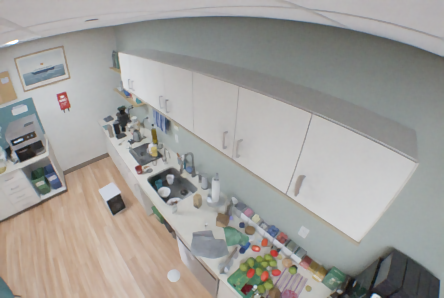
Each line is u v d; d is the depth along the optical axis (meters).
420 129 0.629
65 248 2.163
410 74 0.594
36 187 2.680
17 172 2.213
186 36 1.591
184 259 2.002
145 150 2.657
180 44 1.696
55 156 3.085
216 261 1.456
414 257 0.757
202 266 1.575
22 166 2.230
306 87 0.983
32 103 2.463
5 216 2.225
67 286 1.762
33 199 2.529
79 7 0.333
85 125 3.294
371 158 0.573
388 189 0.550
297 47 0.950
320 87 0.944
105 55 3.000
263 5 0.453
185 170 2.351
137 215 2.767
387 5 0.169
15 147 2.121
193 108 1.286
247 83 0.962
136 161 2.448
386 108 0.725
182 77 1.251
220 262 1.450
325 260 1.302
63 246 2.181
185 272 2.123
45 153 2.496
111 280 1.935
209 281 1.626
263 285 1.291
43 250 2.064
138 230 2.558
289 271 1.340
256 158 1.014
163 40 1.881
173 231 2.264
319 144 0.717
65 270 1.918
